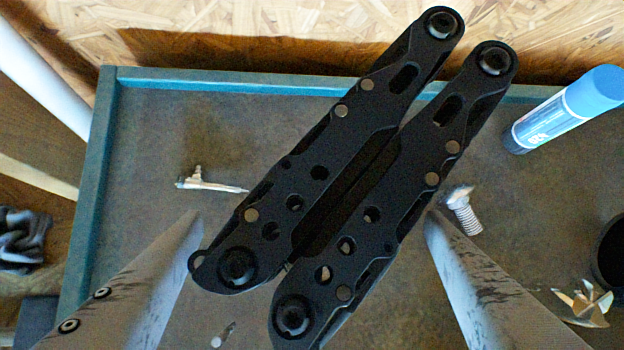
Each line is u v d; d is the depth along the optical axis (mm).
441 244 101
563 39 314
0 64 259
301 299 97
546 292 174
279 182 104
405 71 115
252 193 105
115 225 265
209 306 257
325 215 108
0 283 569
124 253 261
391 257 103
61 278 578
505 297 80
